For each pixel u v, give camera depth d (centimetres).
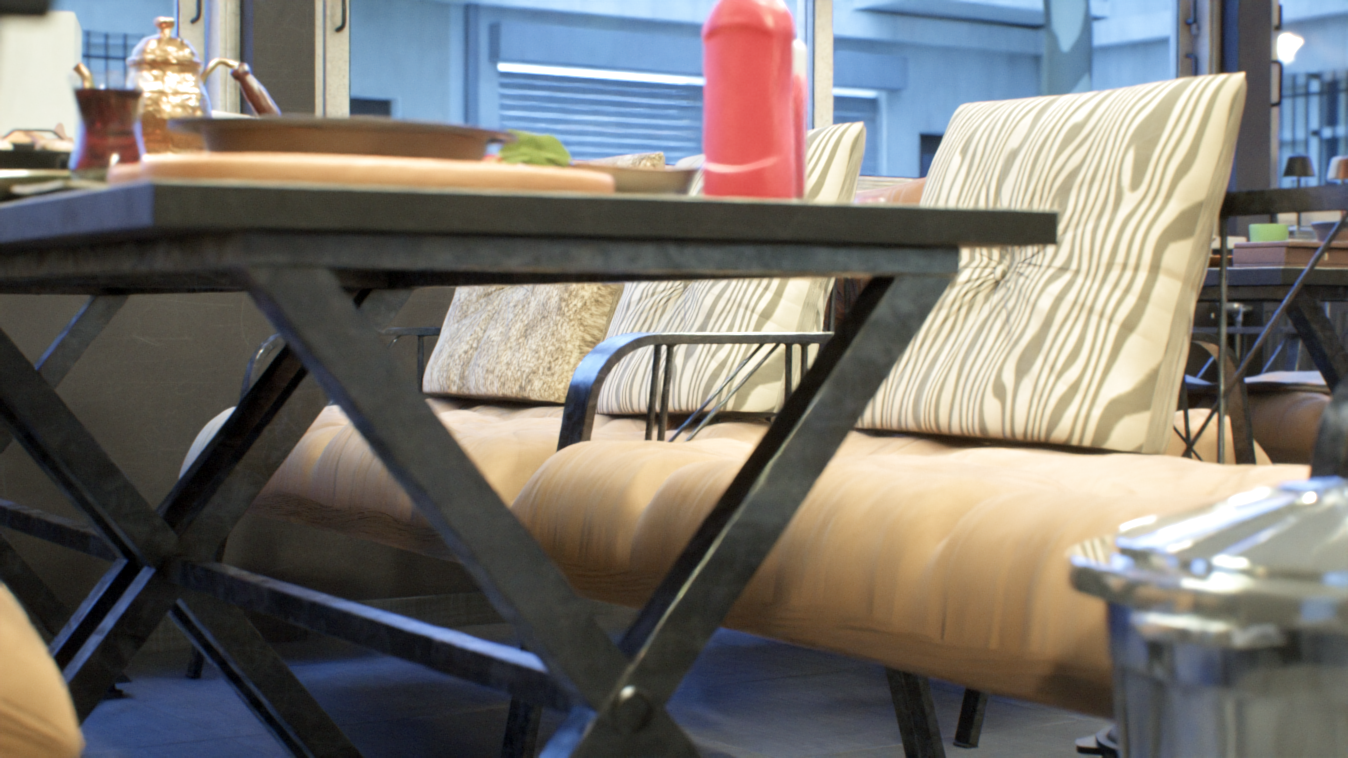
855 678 402.9
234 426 277.2
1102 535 185.4
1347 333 602.3
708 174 175.3
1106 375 254.4
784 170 173.0
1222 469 229.5
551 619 165.0
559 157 195.7
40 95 338.7
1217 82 259.8
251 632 267.5
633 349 289.0
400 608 460.2
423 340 422.5
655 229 164.5
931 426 272.0
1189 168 257.6
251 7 440.1
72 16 340.6
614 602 253.7
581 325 378.2
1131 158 261.0
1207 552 140.4
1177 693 142.2
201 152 265.9
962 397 267.8
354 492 327.1
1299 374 534.3
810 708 371.8
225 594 244.1
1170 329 256.3
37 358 417.6
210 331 436.5
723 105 174.3
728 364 324.5
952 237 178.0
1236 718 138.1
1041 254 267.4
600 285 379.8
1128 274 257.1
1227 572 138.0
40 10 82.7
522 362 381.1
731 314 328.5
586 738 166.6
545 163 190.7
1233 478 226.4
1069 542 188.0
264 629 443.6
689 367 329.4
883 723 358.3
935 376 273.3
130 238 171.7
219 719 360.1
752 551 173.5
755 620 227.3
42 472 418.7
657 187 180.9
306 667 413.6
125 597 262.2
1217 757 139.6
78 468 256.7
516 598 163.5
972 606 196.1
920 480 213.5
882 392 283.1
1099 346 255.9
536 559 164.3
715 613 172.0
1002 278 274.7
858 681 399.6
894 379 281.2
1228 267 414.7
